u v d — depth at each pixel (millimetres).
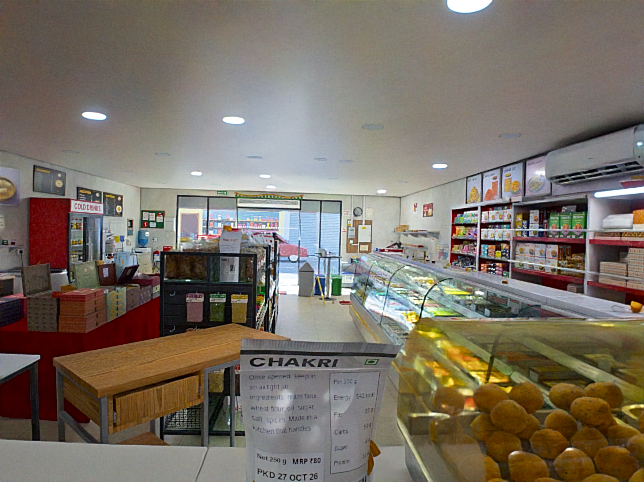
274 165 6510
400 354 3686
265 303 3924
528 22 1838
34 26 1977
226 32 2064
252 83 2814
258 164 6452
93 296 3228
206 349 1976
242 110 3481
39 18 1897
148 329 4438
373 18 1884
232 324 2510
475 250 6069
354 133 4198
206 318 2727
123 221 9797
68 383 1715
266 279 3918
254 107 3385
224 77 2708
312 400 382
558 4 1668
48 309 3064
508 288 2575
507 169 5602
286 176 7837
